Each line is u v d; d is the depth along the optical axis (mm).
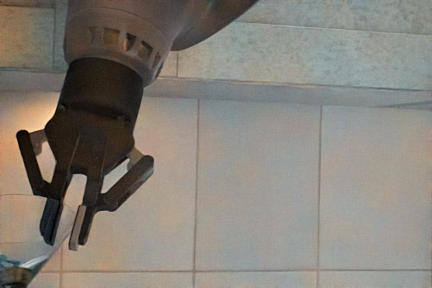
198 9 1032
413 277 1666
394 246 1657
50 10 1163
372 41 1286
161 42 980
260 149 1590
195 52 1215
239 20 1241
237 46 1231
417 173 1672
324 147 1622
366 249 1642
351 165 1636
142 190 1531
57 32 1165
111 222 1516
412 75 1302
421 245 1672
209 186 1563
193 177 1556
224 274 1568
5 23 1148
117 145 946
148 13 969
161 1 980
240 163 1579
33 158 935
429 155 1679
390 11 1303
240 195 1578
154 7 974
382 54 1290
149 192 1535
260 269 1586
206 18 1042
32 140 950
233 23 1230
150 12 970
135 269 1526
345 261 1630
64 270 1494
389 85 1292
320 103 1586
